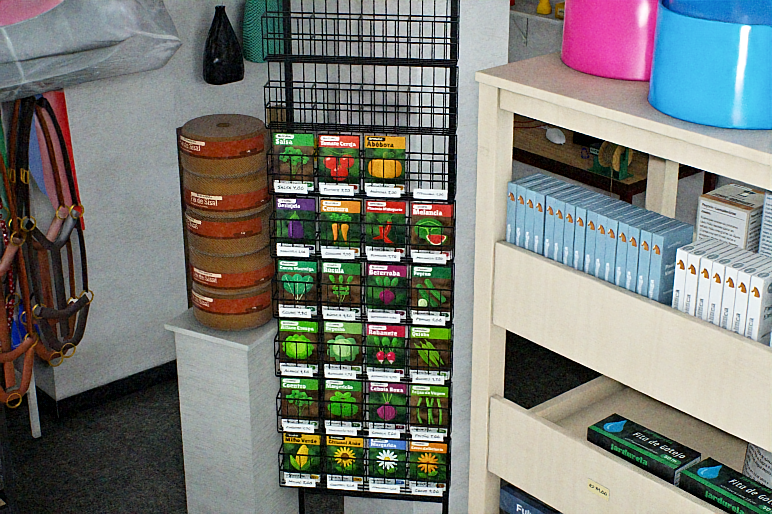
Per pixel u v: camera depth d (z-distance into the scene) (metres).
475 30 3.448
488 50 3.502
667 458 2.503
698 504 2.405
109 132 4.797
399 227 3.232
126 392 5.179
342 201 3.221
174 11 5.197
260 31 5.331
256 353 3.838
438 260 3.204
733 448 2.872
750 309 2.231
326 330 3.368
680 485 2.468
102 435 4.902
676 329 2.336
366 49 3.486
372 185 3.154
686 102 2.225
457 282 3.694
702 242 2.346
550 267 2.540
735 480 2.432
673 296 2.355
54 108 2.619
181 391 3.980
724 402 2.294
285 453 3.476
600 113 2.323
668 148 2.245
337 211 3.230
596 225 2.457
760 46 2.139
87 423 4.983
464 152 3.557
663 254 2.355
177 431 4.928
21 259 2.500
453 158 3.160
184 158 3.674
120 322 5.076
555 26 5.796
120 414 5.046
